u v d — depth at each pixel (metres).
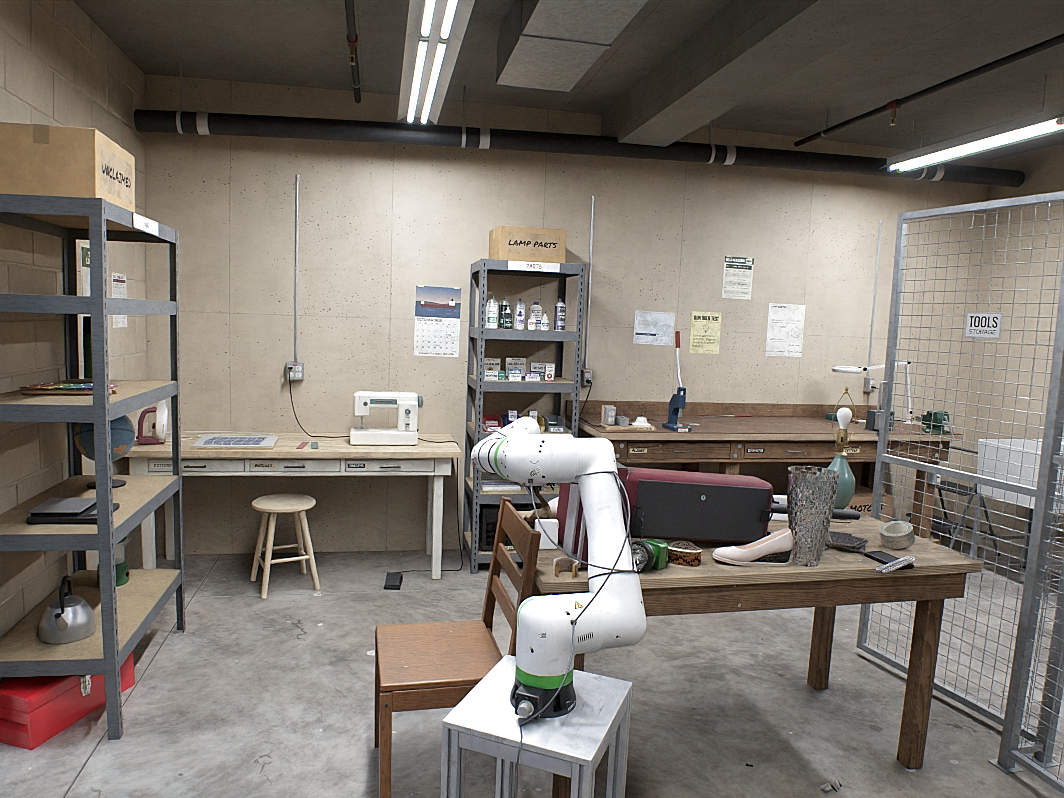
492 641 2.346
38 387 2.455
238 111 4.095
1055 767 2.441
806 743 2.577
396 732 2.563
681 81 3.312
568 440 1.804
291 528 4.440
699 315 4.805
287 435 4.265
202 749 2.399
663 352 4.787
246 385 4.286
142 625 2.691
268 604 3.647
